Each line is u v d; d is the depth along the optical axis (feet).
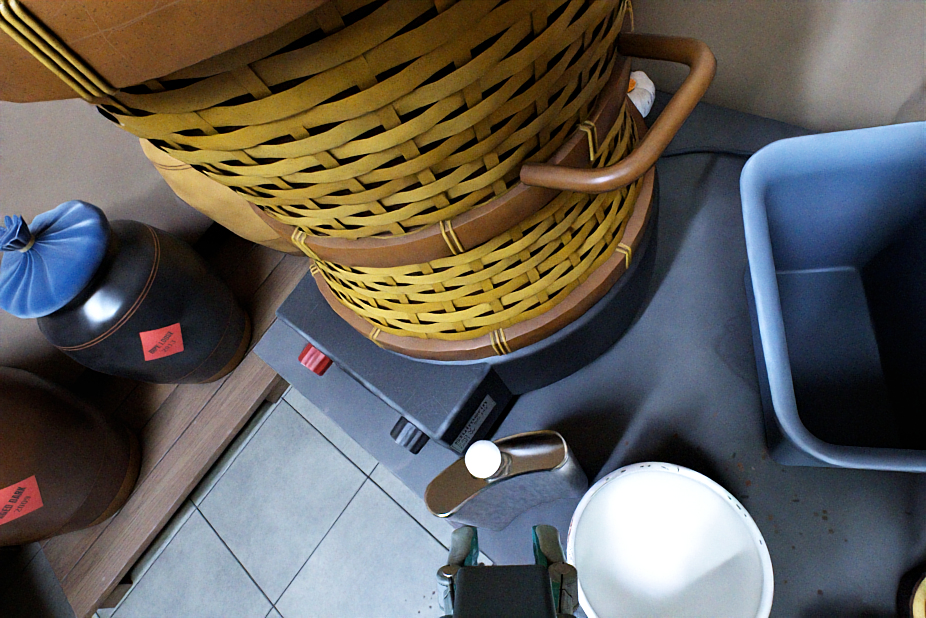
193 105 0.571
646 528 1.259
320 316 1.499
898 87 1.380
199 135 0.662
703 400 1.382
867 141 1.073
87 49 0.418
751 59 1.572
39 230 2.875
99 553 3.593
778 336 0.978
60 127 3.304
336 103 0.572
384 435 1.642
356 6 0.486
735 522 1.128
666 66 1.786
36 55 0.421
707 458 1.322
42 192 3.392
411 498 3.280
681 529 1.232
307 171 0.717
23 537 3.113
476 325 1.178
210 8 0.388
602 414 1.451
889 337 1.237
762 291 1.006
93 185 3.596
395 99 0.587
